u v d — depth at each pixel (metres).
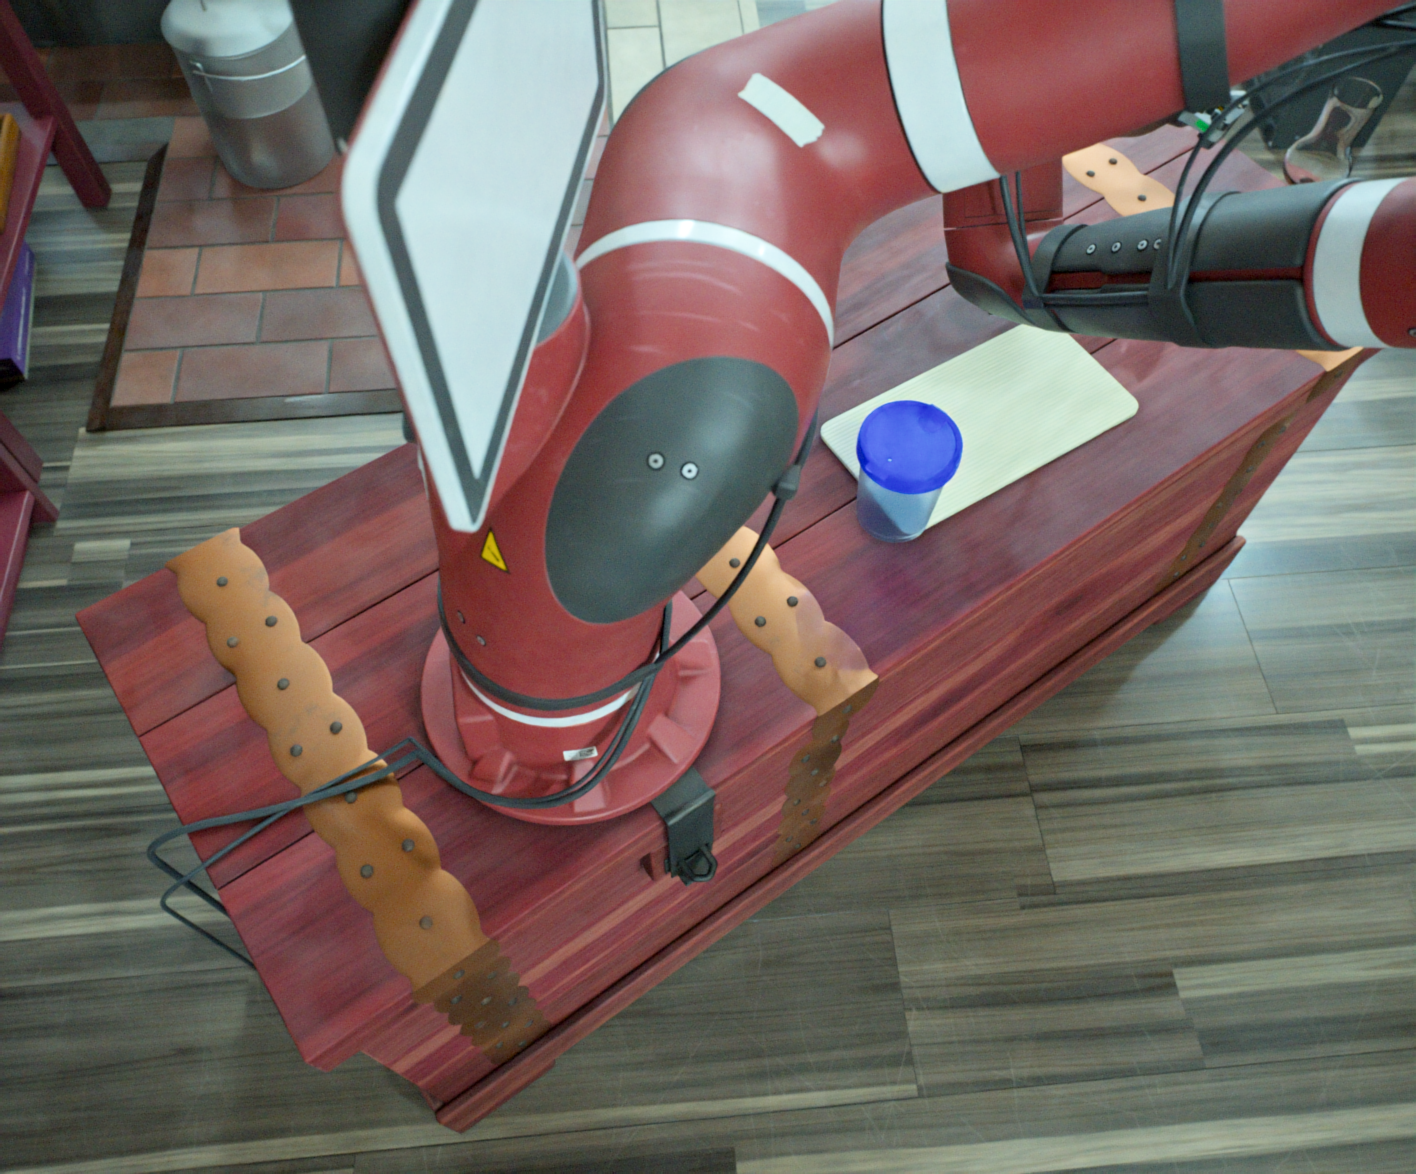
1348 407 1.638
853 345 1.000
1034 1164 1.144
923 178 0.587
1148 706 1.398
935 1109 1.168
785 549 0.893
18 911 1.257
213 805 0.783
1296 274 0.627
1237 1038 1.206
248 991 1.218
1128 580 1.210
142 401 1.602
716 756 0.806
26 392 1.622
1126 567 1.158
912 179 0.585
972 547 0.896
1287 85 1.851
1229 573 1.495
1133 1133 1.159
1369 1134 1.162
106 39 1.989
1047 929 1.261
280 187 1.819
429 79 0.318
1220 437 0.954
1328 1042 1.205
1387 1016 1.219
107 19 1.958
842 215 0.587
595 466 0.511
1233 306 0.661
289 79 1.696
